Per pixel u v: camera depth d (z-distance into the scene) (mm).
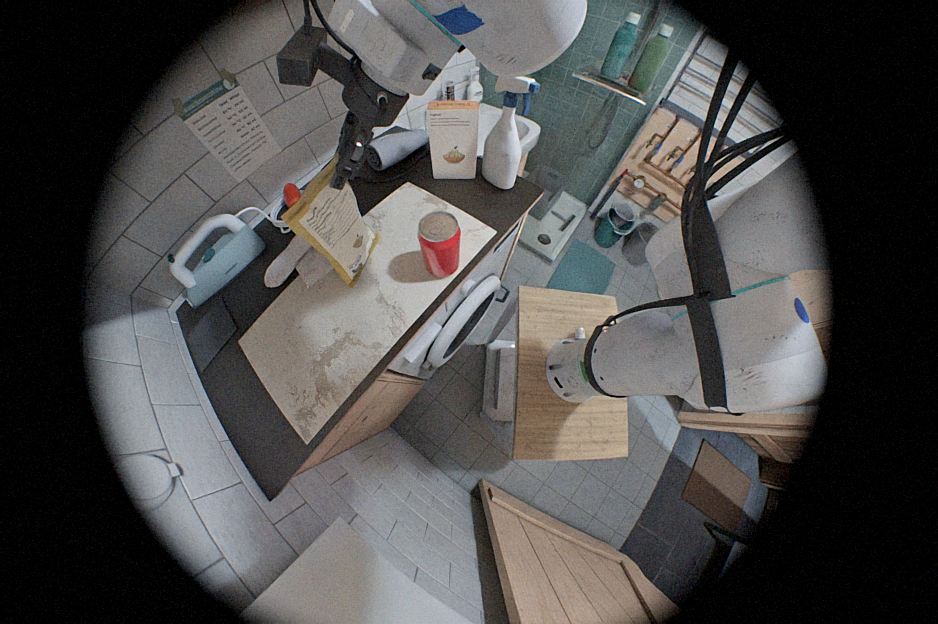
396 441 1017
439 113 396
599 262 1510
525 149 755
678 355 177
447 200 533
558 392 464
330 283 450
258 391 366
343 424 457
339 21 121
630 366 246
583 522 920
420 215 514
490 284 742
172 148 265
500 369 1014
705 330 143
